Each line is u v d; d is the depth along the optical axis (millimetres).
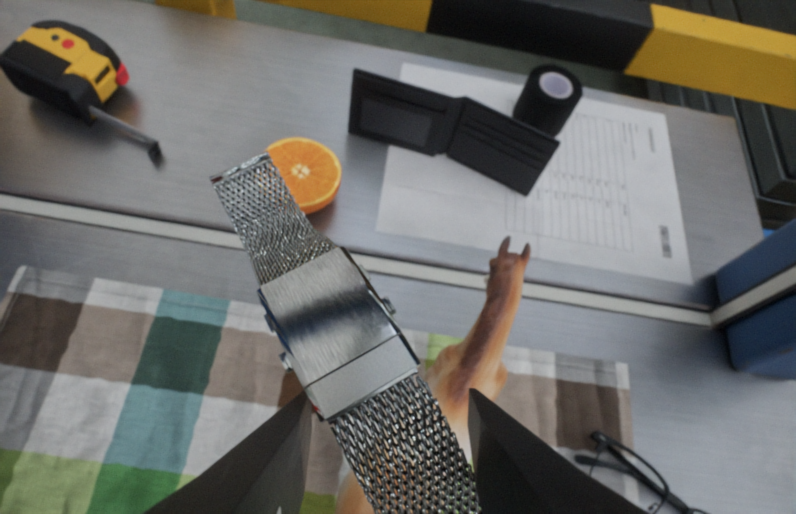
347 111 521
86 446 353
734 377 446
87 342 384
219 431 369
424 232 469
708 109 1251
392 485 108
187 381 382
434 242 466
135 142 470
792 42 590
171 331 397
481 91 559
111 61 458
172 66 516
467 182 501
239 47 540
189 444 363
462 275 461
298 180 438
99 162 456
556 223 494
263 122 500
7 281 397
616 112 574
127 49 519
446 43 1754
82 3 539
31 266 405
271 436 98
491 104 552
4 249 408
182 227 444
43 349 378
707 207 530
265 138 492
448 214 481
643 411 421
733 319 447
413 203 481
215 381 385
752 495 402
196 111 495
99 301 399
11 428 351
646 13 574
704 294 481
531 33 593
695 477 402
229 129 491
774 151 1041
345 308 119
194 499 78
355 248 454
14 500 333
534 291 464
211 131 487
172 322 400
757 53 579
